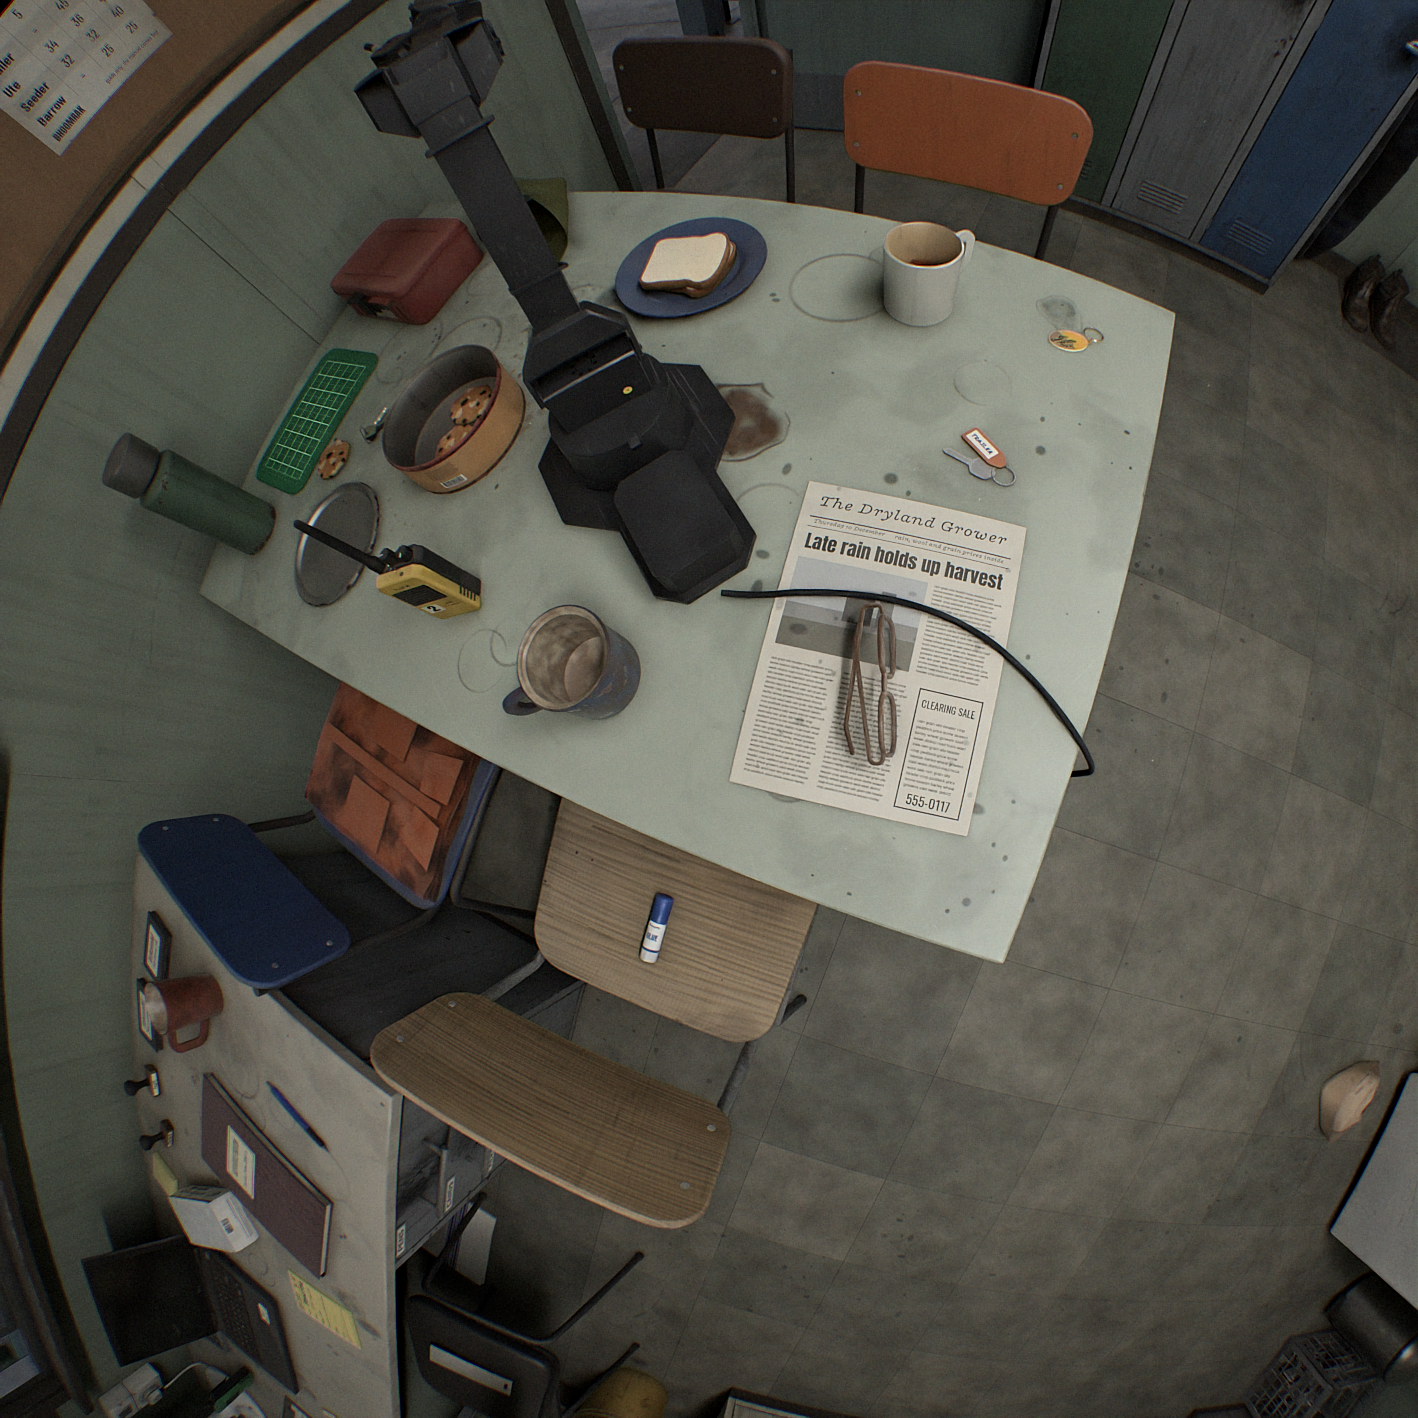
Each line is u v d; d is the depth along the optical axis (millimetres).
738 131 768
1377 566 1338
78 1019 377
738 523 556
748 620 556
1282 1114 1175
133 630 470
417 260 531
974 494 570
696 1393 1067
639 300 587
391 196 581
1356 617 1320
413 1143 579
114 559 408
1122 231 1466
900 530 561
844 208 1466
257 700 764
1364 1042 1191
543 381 437
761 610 557
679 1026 1217
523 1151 424
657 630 556
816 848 534
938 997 1226
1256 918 1238
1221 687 1298
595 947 802
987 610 553
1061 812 1269
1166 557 1333
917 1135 1188
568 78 722
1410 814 1261
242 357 496
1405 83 546
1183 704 1294
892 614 552
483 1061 516
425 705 548
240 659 703
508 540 568
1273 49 656
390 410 519
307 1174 475
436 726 546
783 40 1140
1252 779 1275
